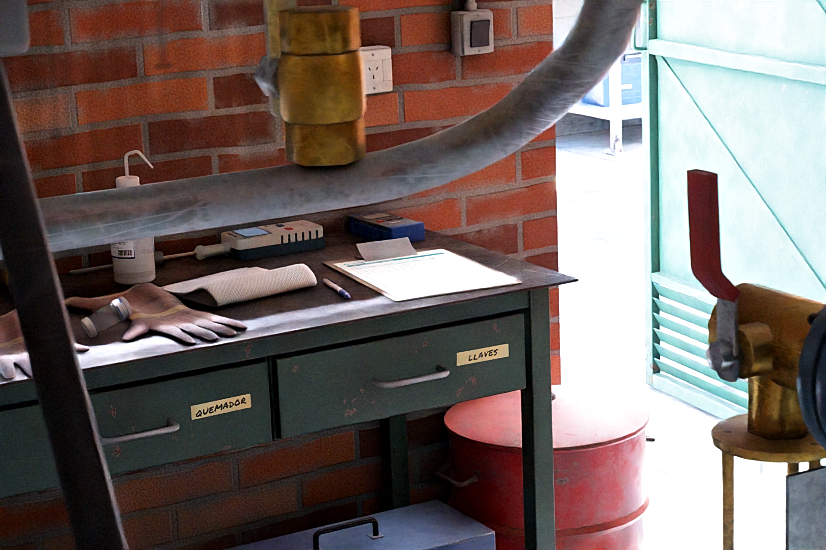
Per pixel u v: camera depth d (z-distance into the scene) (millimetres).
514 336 3237
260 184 564
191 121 3494
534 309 3250
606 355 6042
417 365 3152
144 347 2926
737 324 864
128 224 545
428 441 3874
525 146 3860
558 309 3973
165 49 3444
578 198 8457
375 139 3688
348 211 3688
